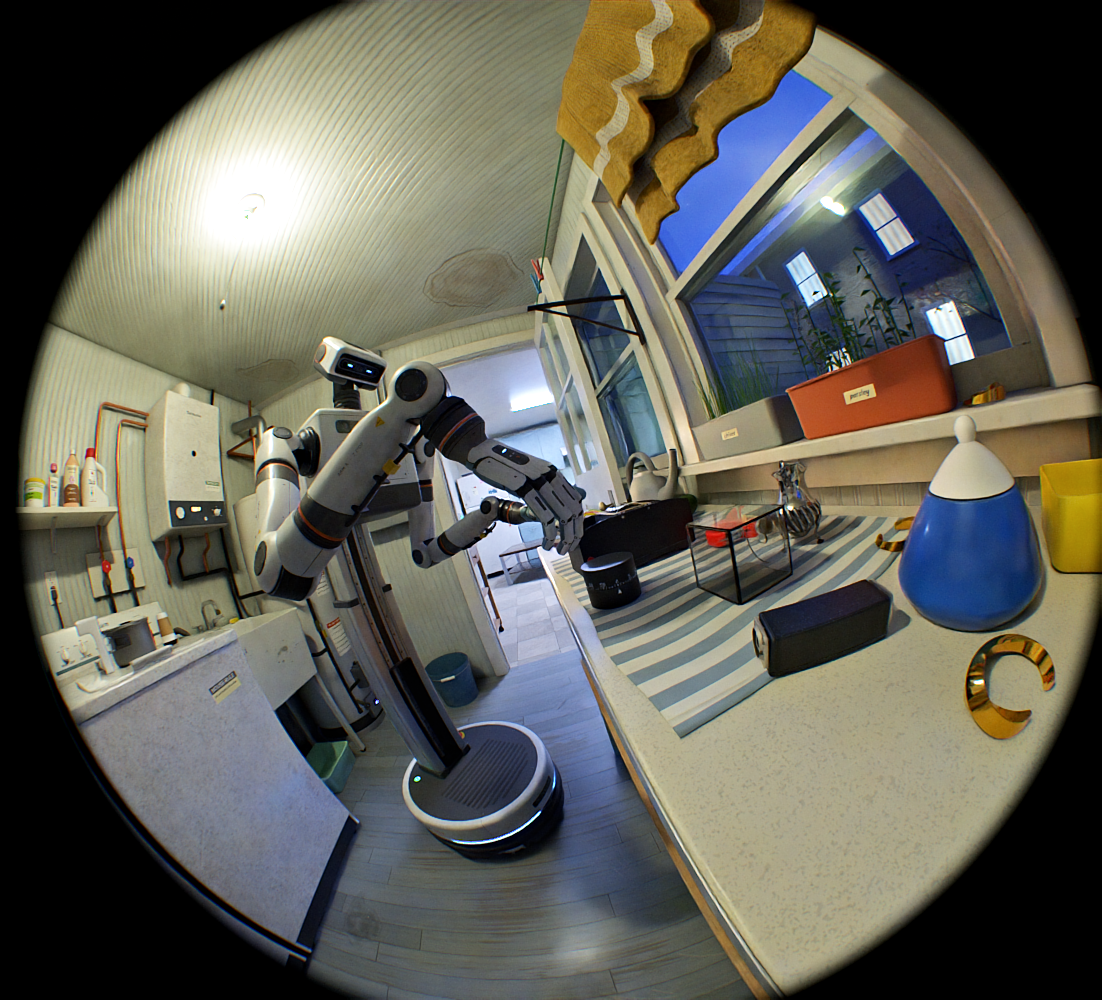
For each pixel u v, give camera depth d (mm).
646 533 470
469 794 615
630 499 1164
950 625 77
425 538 907
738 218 402
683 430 814
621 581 342
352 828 521
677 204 195
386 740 1183
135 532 429
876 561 198
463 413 313
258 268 604
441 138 487
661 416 908
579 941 190
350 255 853
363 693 1347
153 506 534
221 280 506
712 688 162
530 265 1387
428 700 839
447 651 1763
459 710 1454
